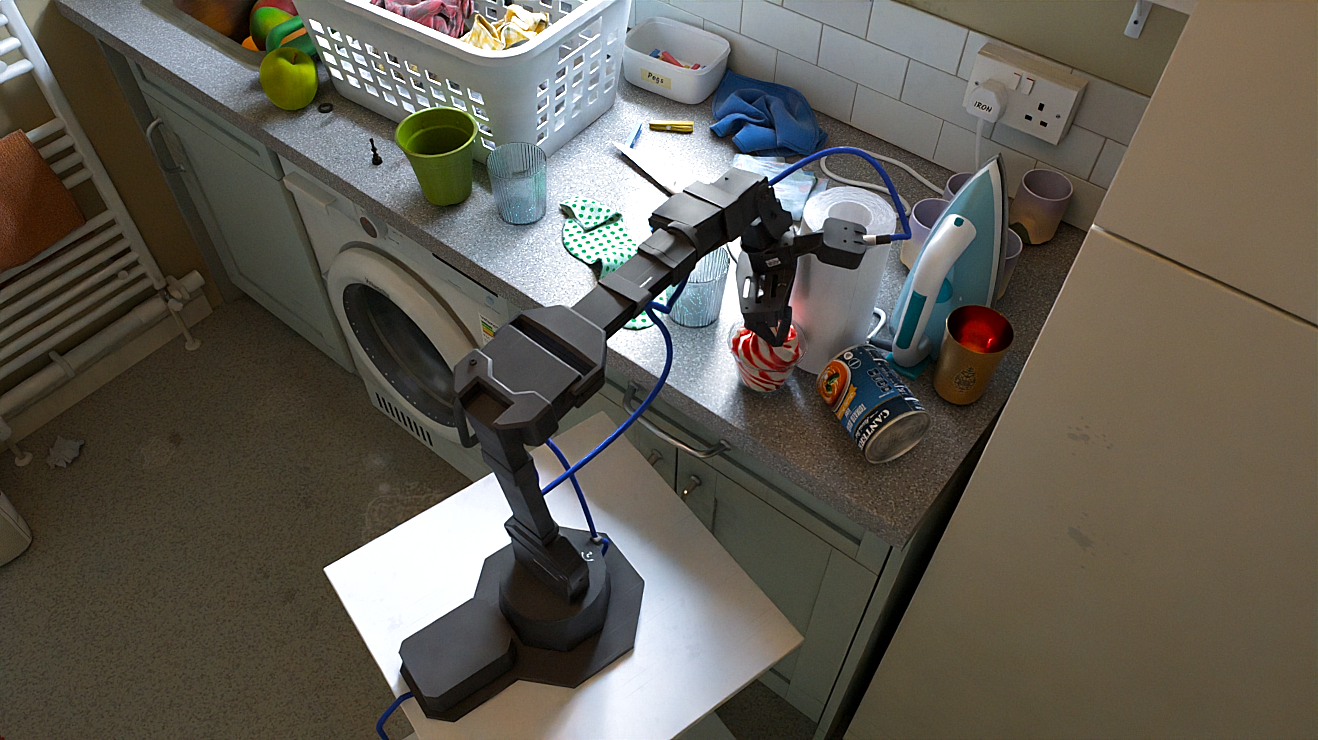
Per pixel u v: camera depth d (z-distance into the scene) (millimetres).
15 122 1866
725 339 1228
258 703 1815
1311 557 778
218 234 2171
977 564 1086
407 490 2134
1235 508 798
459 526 1215
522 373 801
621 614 1128
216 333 2439
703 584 1164
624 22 1440
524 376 799
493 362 810
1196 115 622
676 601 1149
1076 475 897
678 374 1190
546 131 1509
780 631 1124
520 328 856
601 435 1309
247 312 2488
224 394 2309
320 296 1965
